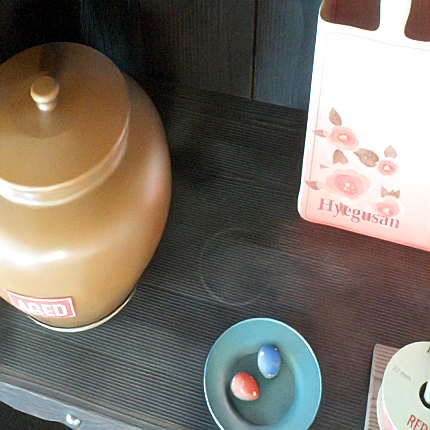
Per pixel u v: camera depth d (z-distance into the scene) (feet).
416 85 1.977
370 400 2.083
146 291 2.391
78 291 2.033
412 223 2.302
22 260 1.982
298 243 2.423
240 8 2.529
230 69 2.714
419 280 2.305
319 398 2.095
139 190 2.024
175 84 2.844
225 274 2.393
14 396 2.314
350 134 2.168
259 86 2.716
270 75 2.666
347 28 1.942
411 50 1.914
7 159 1.973
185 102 2.791
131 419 2.175
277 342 2.207
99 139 1.976
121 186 2.010
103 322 2.347
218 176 2.597
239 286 2.365
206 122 2.730
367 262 2.359
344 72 2.035
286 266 2.384
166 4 2.629
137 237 2.038
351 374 2.172
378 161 2.193
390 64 1.965
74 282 2.009
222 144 2.669
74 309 2.092
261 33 2.564
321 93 2.105
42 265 1.976
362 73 2.017
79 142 1.971
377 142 2.149
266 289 2.349
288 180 2.557
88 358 2.291
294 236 2.438
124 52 2.844
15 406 2.361
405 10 1.847
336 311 2.282
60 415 2.282
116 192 2.001
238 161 2.622
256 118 2.715
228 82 2.757
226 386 2.167
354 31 1.942
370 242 2.396
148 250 2.109
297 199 2.513
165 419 2.164
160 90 2.836
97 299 2.088
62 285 2.011
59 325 2.292
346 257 2.377
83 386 2.244
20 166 1.956
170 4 2.623
